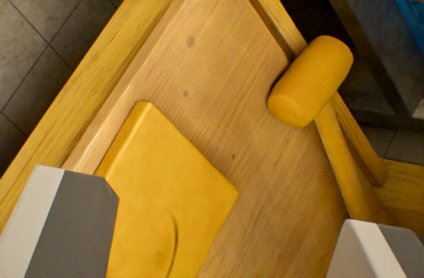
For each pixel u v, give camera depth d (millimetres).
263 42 978
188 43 891
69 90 889
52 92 1101
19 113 1068
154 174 857
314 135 1076
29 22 1058
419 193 1215
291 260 1080
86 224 84
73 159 814
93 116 850
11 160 1070
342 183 1097
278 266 1062
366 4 1206
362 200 1120
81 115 858
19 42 1052
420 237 1301
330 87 985
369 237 96
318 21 1488
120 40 900
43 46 1079
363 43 1239
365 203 1127
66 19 1099
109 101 840
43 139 862
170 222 883
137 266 858
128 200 836
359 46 1250
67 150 838
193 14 890
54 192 91
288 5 1422
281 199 1046
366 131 1447
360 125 1459
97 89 871
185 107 902
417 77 1339
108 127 830
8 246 76
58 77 1104
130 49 885
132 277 855
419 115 1341
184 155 884
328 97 988
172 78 882
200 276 959
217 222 937
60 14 1091
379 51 1248
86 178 97
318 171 1094
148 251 866
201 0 896
